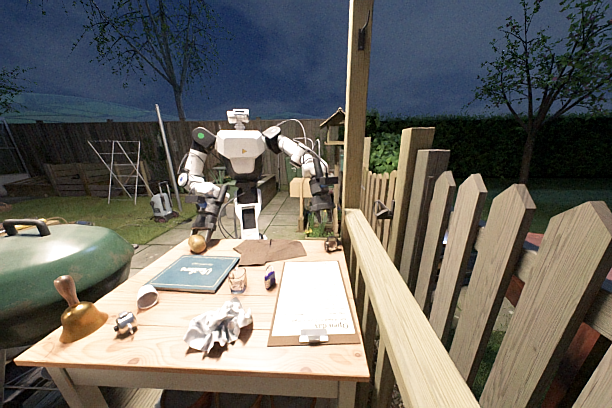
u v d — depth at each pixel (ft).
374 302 1.146
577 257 1.009
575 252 1.017
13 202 13.368
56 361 1.340
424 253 2.498
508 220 1.380
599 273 0.948
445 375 0.756
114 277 2.456
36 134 15.937
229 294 1.931
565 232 1.058
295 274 2.200
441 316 2.140
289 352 1.384
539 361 1.181
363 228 2.088
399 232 2.982
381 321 1.014
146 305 1.786
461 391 0.706
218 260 2.426
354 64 2.239
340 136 18.989
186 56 20.014
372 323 1.677
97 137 15.762
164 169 16.335
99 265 2.286
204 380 1.454
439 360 0.808
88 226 2.598
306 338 1.460
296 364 1.307
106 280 2.357
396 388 3.003
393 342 0.889
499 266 1.448
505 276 1.424
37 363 1.349
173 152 15.884
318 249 2.746
